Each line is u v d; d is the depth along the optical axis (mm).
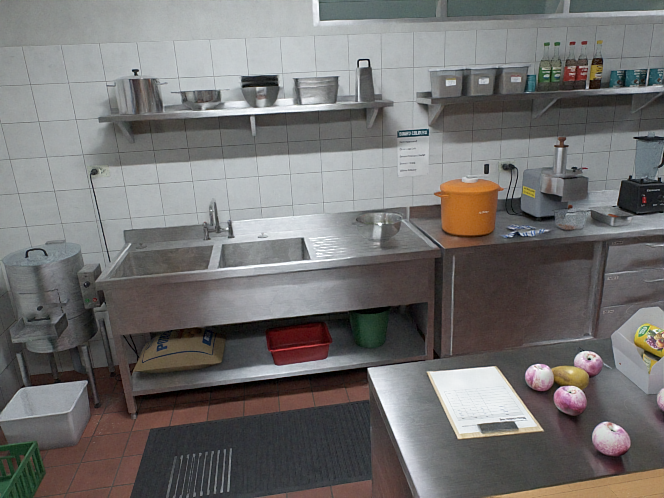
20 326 2703
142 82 2658
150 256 3018
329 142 3162
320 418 2753
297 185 3214
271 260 3140
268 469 2409
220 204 3176
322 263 2672
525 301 2969
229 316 2717
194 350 2921
